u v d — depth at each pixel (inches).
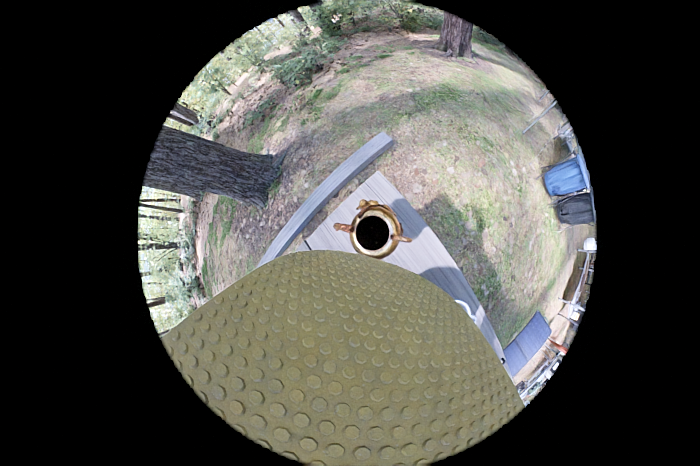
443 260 10.92
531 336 20.51
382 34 41.19
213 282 76.83
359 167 41.59
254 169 40.77
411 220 11.55
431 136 38.87
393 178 41.88
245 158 36.06
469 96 33.17
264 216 53.77
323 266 2.17
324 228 13.22
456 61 30.88
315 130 48.61
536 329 20.07
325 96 46.82
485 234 35.16
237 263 60.62
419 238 11.40
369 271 2.50
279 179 52.13
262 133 58.57
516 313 29.49
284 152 51.70
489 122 32.15
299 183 49.47
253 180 43.29
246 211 57.88
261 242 54.21
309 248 13.72
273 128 53.77
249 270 57.27
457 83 33.82
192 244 93.41
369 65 43.84
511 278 31.71
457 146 36.85
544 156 22.61
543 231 26.56
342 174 41.81
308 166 48.68
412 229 11.53
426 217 39.77
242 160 34.62
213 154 21.34
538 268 27.19
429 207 39.59
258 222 54.92
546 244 25.73
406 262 11.61
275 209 52.01
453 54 28.45
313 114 47.86
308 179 48.44
